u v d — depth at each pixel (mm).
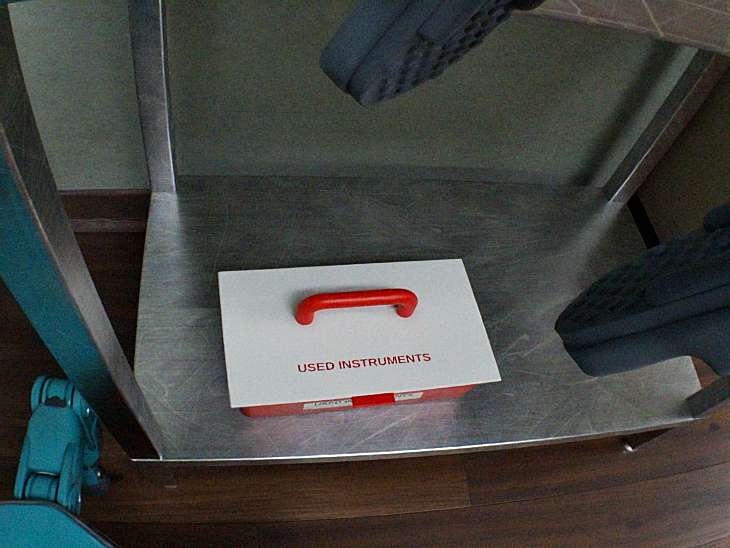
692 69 758
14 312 922
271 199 887
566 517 868
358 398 640
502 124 941
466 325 712
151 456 631
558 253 912
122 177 956
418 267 750
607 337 86
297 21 732
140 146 899
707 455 961
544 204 969
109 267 1003
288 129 907
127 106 822
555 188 995
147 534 763
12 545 496
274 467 854
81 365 399
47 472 581
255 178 906
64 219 300
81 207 994
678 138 1017
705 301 70
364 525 823
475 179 1060
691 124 977
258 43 757
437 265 757
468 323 714
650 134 874
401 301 668
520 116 927
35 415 609
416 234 890
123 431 542
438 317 713
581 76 857
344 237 867
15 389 848
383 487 861
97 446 690
